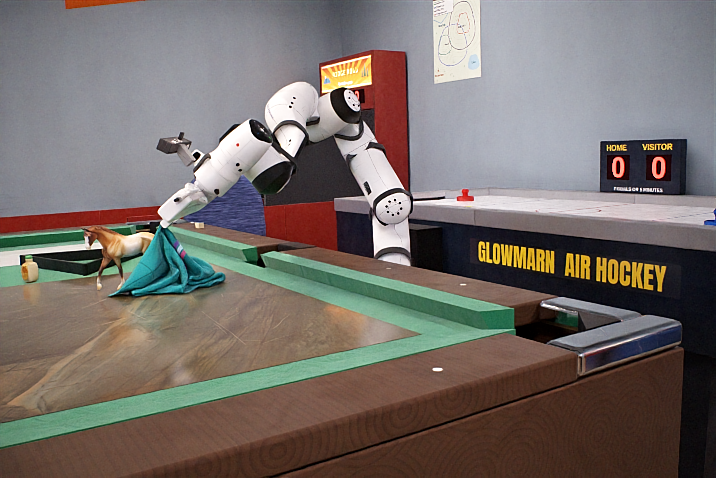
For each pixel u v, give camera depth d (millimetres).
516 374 787
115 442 617
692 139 3024
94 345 1089
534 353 848
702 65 2947
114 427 652
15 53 4163
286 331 1144
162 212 1443
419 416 711
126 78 4548
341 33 5416
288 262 1664
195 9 4759
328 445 652
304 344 1062
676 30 3033
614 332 922
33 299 1471
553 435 834
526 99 3842
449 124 4423
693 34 2967
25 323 1251
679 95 3055
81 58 4379
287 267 1688
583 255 2206
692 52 2980
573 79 3550
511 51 3901
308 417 665
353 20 5252
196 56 4797
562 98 3625
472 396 751
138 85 4596
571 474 862
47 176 4335
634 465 938
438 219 2812
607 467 903
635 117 3261
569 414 847
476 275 2656
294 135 1696
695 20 2952
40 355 1040
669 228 1929
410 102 4749
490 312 1093
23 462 578
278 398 720
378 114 4619
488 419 768
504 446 787
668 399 969
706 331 1867
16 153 4222
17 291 1569
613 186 3292
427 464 724
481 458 768
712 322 1849
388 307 1300
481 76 4129
